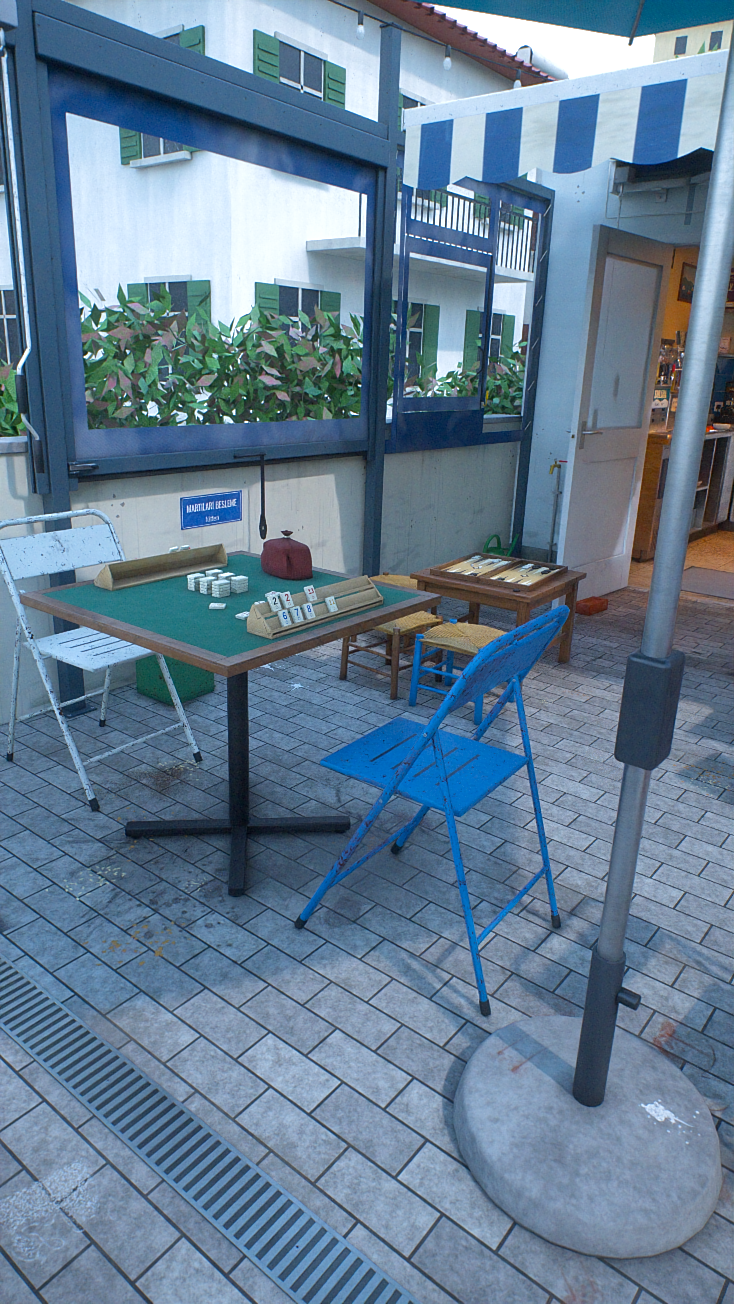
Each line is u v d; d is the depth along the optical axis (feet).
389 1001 6.102
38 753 9.710
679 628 15.312
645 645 4.081
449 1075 5.481
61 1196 4.610
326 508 14.302
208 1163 4.813
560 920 7.065
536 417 18.542
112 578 7.409
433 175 10.827
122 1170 4.769
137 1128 5.017
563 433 18.235
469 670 5.265
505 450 18.573
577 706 11.591
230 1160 4.836
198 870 7.589
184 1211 4.551
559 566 12.998
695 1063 5.642
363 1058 5.593
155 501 11.487
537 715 11.244
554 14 6.524
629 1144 4.716
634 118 9.192
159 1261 4.295
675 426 3.770
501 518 19.120
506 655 5.693
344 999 6.107
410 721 7.225
